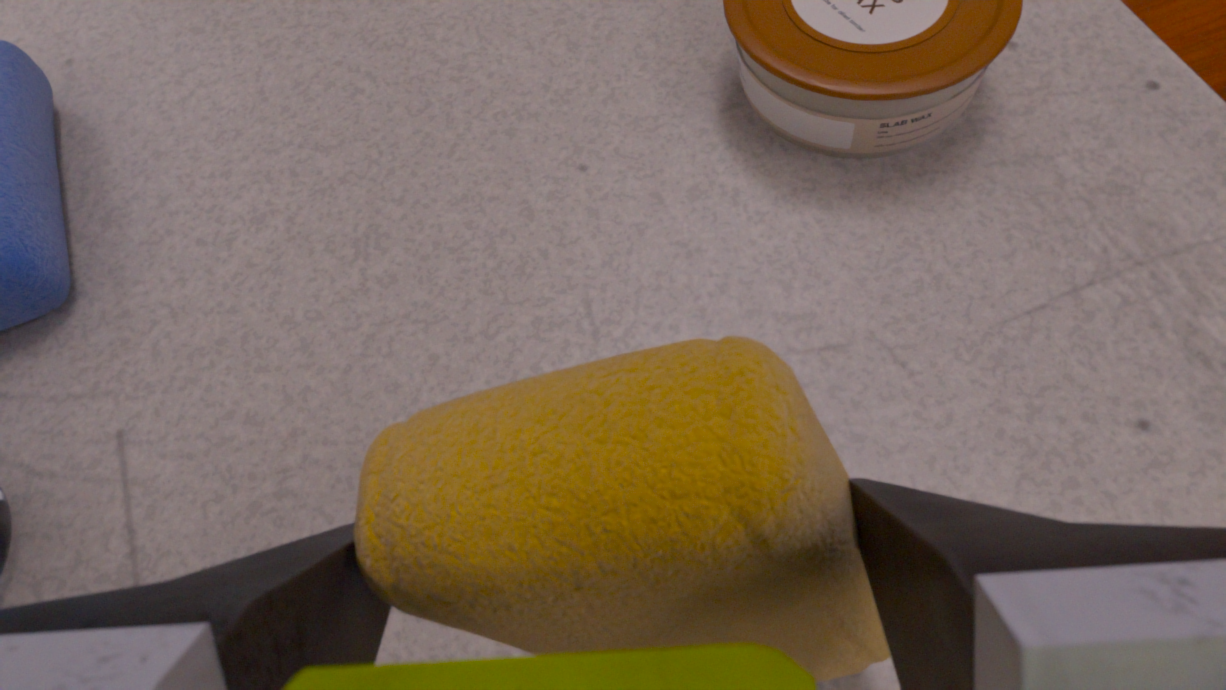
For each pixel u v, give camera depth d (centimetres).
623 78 31.2
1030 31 30.3
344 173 30.4
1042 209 26.9
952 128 28.7
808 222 27.5
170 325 28.1
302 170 30.6
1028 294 25.6
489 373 26.1
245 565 11.5
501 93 31.4
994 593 7.9
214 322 28.0
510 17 33.2
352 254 28.7
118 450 26.1
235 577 10.9
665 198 28.5
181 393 26.8
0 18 36.2
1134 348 24.4
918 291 26.0
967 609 8.5
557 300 27.1
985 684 8.2
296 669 10.6
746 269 26.9
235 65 33.5
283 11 34.7
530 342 26.5
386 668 5.7
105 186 31.2
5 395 27.4
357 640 12.5
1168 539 9.1
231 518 24.7
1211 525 22.0
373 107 31.7
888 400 24.4
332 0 34.7
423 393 26.0
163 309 28.4
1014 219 26.8
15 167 28.1
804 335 25.7
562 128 30.4
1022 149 28.0
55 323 28.6
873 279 26.3
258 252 29.1
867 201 27.7
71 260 29.8
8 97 29.6
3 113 29.1
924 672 10.4
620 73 31.3
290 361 27.0
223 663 9.0
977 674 8.4
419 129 31.0
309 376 26.7
